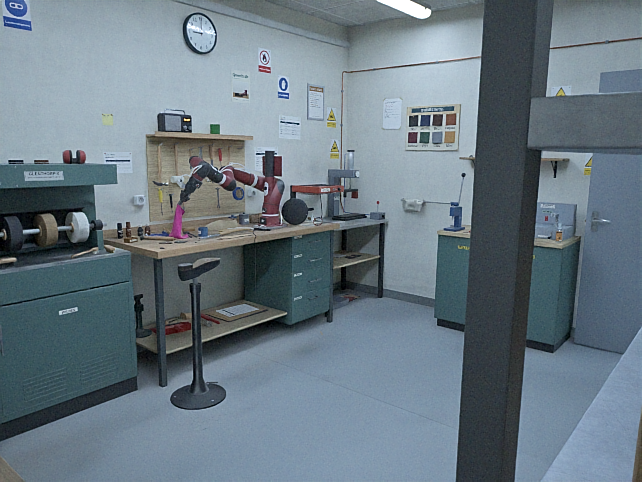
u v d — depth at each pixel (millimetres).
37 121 3126
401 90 5011
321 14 4808
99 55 3370
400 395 3201
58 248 3150
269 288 4297
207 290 4290
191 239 3530
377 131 5246
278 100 4669
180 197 3579
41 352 2735
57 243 3006
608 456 549
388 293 5392
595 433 594
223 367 3594
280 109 4702
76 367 2893
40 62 3101
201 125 4053
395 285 5332
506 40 282
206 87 4048
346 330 4378
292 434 2743
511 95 284
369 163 5356
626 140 253
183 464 2468
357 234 5569
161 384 3274
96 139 3419
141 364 3631
